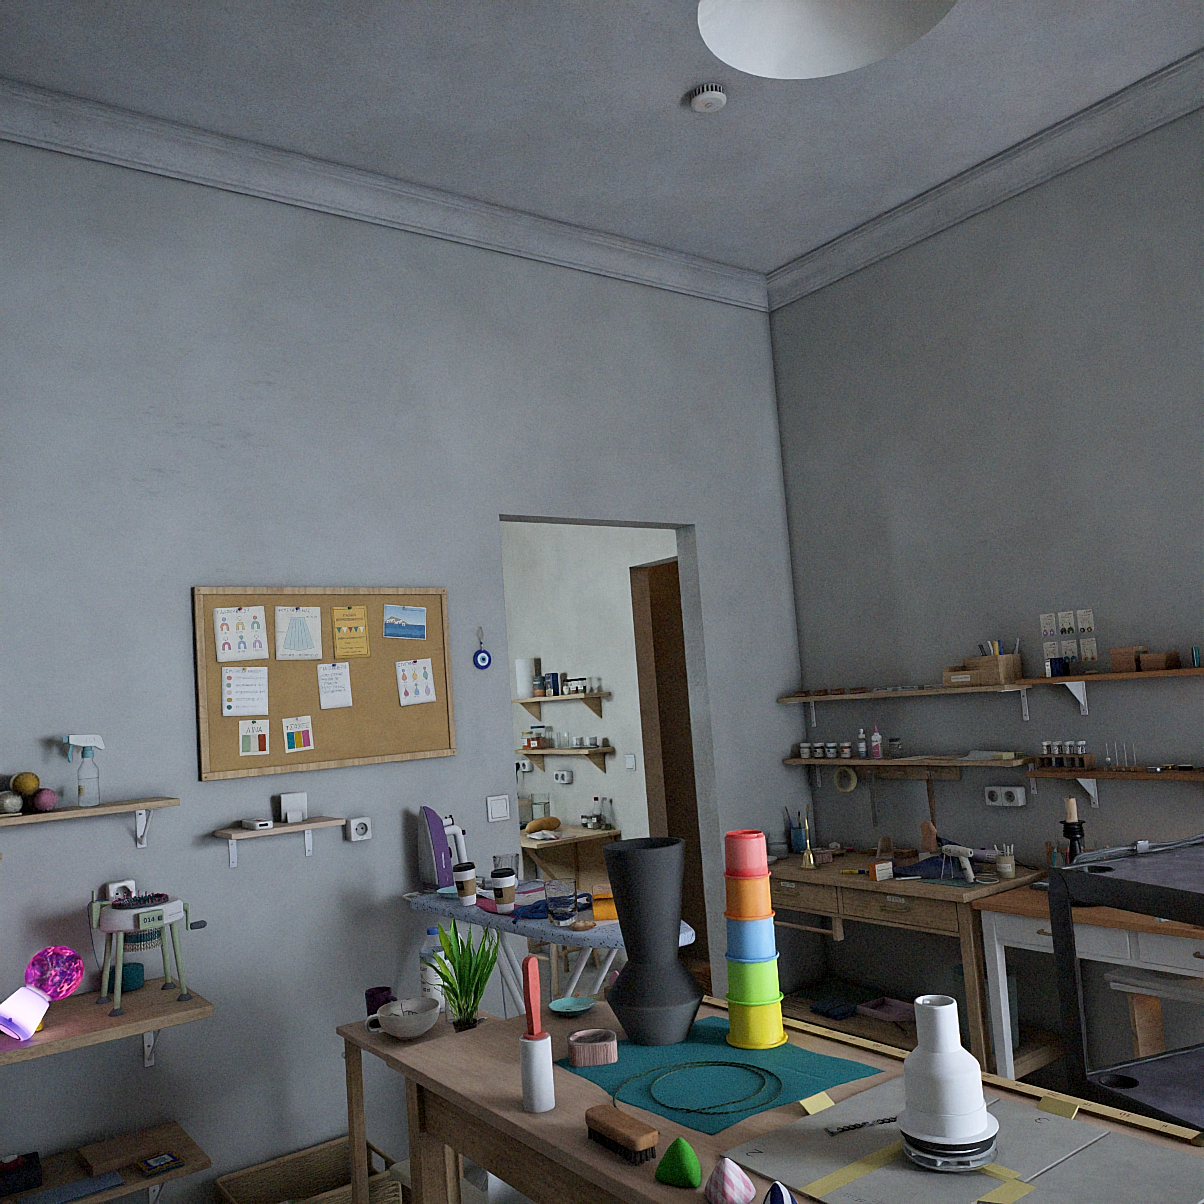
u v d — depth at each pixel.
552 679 5.732
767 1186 1.229
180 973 2.550
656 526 4.113
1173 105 3.129
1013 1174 1.205
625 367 4.011
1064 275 3.436
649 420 4.053
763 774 4.200
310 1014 3.024
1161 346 3.187
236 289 3.137
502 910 2.688
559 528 5.855
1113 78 3.124
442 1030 2.345
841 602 4.213
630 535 5.331
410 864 3.259
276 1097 2.942
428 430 3.471
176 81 2.805
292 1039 2.986
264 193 3.211
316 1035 3.028
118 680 2.821
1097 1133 1.295
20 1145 2.570
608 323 3.985
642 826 5.272
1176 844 2.079
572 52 2.806
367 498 3.313
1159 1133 1.287
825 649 4.283
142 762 2.833
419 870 3.239
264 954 2.967
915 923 3.358
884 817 4.048
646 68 2.902
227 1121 2.858
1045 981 3.512
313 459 3.220
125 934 2.541
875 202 3.823
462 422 3.552
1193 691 3.120
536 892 2.967
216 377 3.071
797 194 3.716
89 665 2.783
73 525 2.798
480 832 3.417
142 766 2.832
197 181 3.093
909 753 3.951
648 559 5.214
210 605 2.973
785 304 4.438
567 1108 1.509
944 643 3.822
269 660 3.055
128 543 2.875
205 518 3.006
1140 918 2.809
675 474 4.101
